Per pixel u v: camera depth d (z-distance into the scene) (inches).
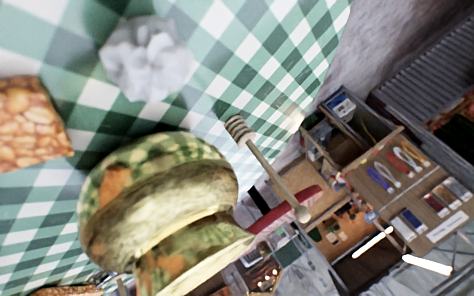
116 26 4.03
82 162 5.91
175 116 6.59
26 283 8.84
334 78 106.74
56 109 4.53
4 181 5.07
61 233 7.70
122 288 11.31
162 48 3.56
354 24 82.27
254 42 6.16
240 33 5.67
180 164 5.01
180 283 6.65
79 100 4.65
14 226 6.25
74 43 3.87
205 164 5.37
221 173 5.65
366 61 112.68
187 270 4.30
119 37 3.57
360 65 112.25
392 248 157.85
